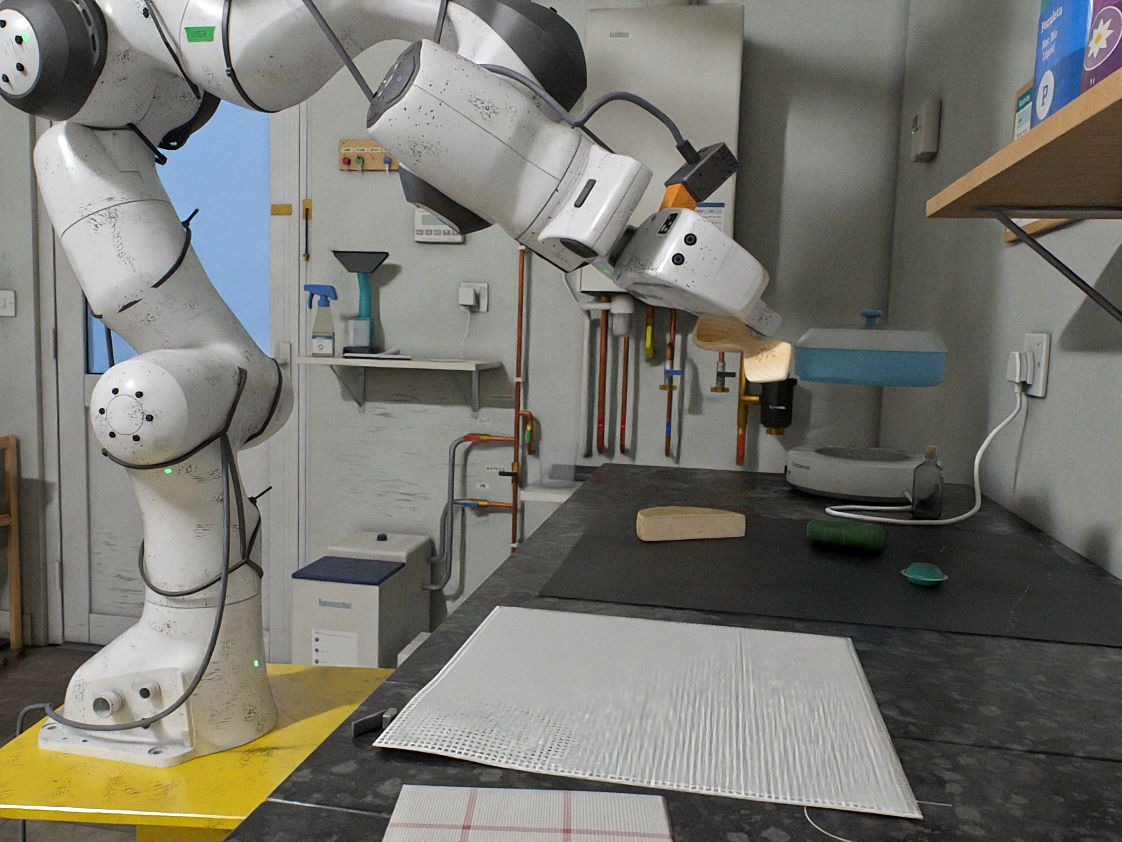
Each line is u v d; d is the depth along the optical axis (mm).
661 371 2589
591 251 580
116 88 789
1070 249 1139
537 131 596
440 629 720
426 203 657
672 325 2490
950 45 1861
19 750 848
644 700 591
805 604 815
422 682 611
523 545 1010
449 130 576
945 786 491
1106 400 1008
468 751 503
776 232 2493
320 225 2745
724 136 2222
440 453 2739
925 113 1923
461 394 2709
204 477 819
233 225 2851
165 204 869
